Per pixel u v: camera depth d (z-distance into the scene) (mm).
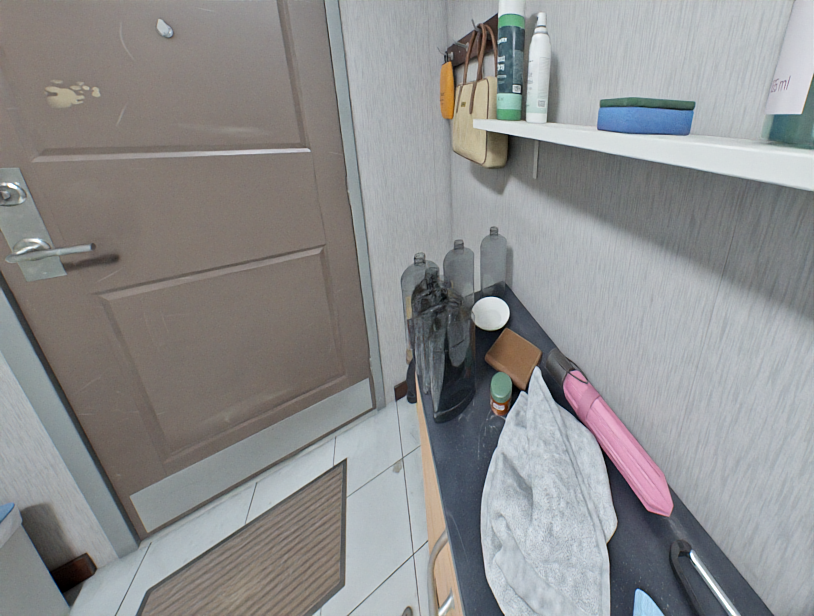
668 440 375
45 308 671
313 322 1050
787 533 267
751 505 293
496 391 431
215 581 818
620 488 357
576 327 534
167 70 702
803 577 259
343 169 995
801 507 256
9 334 642
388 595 812
